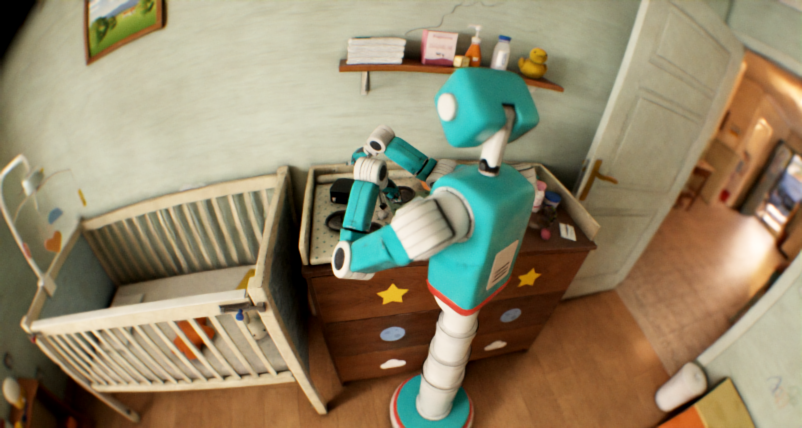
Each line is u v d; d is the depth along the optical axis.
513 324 1.440
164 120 0.712
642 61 0.873
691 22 0.723
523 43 0.943
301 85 0.863
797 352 0.891
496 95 0.428
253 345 0.850
